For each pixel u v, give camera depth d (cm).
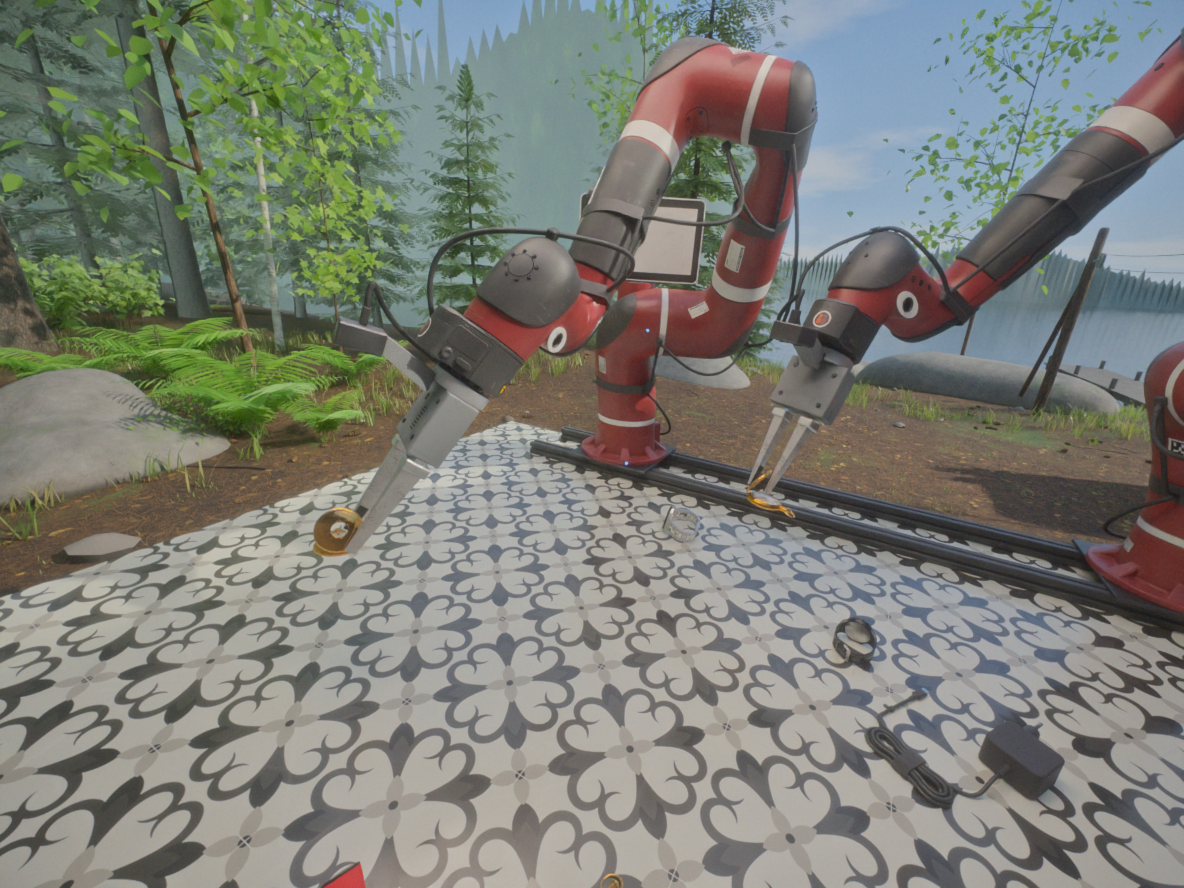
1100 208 62.5
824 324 63.9
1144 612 72.5
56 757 44.1
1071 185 61.2
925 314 69.2
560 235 52.3
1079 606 75.1
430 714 50.1
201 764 44.1
